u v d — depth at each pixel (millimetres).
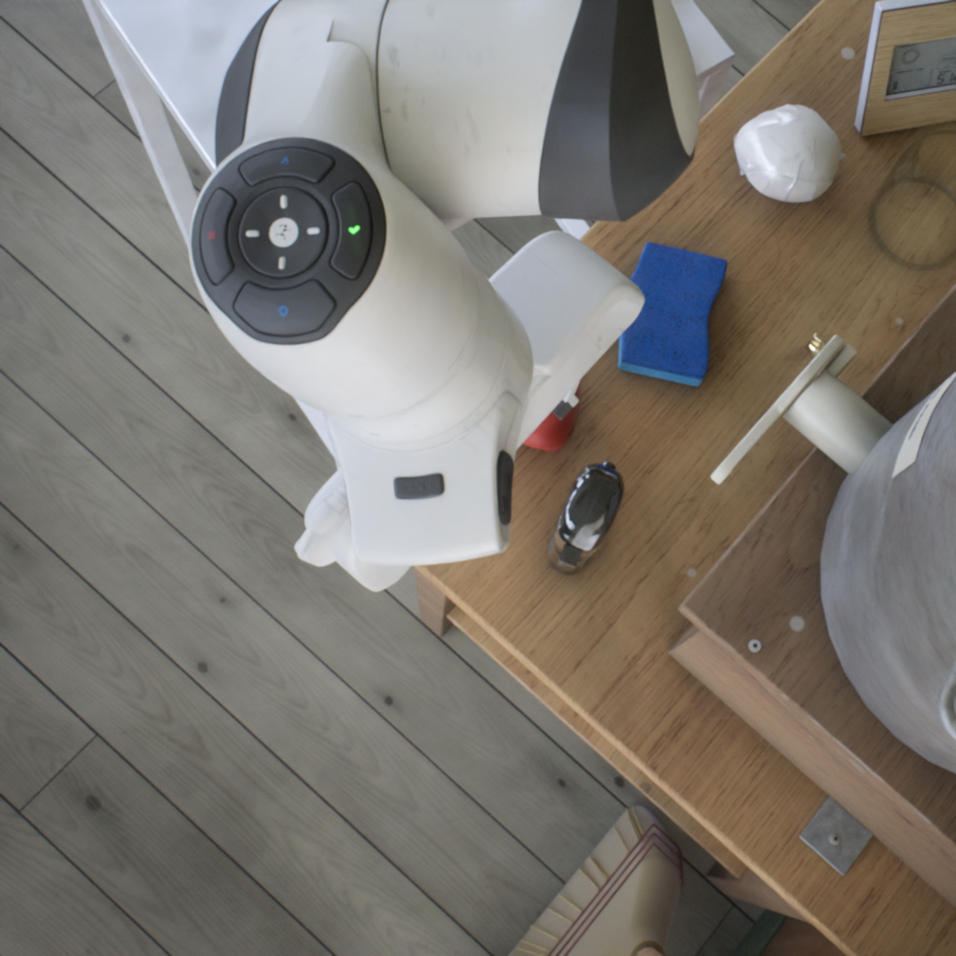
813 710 883
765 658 888
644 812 1704
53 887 1609
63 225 1861
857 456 901
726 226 1153
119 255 1861
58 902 1605
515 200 564
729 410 1101
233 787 1676
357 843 1680
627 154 543
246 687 1715
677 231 1144
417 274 506
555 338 682
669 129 550
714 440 1091
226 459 1799
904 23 1121
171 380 1820
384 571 700
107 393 1800
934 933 1001
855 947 988
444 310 529
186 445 1796
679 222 1147
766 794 1011
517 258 698
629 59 534
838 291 1152
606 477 930
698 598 893
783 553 913
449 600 1484
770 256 1152
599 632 1027
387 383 528
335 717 1722
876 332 1146
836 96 1213
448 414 586
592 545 925
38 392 1785
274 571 1765
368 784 1704
